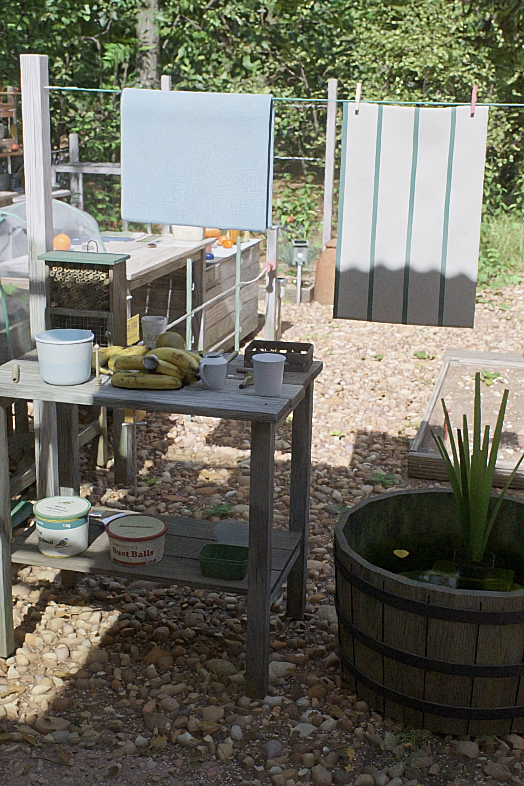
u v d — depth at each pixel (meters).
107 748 2.427
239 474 4.174
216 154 2.955
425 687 2.467
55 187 7.698
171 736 2.473
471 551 2.805
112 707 2.597
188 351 2.665
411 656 2.445
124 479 4.048
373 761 2.412
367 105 2.843
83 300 2.880
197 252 5.112
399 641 2.458
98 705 2.593
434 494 2.966
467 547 2.810
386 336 6.644
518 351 6.292
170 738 2.471
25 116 3.066
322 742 2.465
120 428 3.996
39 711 2.581
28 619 3.014
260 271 8.405
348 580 2.554
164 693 2.642
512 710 2.458
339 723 2.540
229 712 2.595
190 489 4.007
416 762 2.388
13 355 3.334
